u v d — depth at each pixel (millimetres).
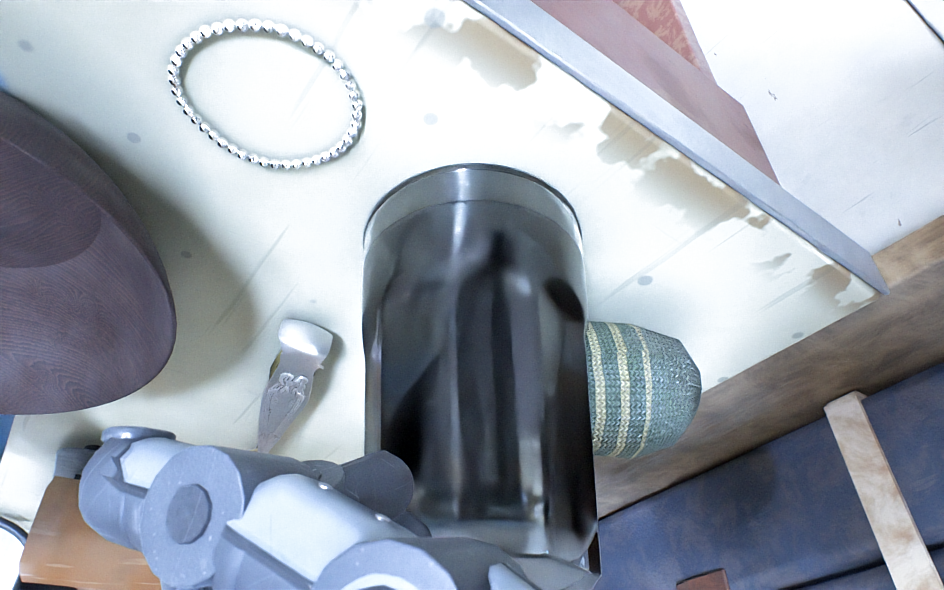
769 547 438
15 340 287
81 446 419
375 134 238
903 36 420
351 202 263
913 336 382
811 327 338
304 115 231
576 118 235
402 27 207
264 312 316
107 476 98
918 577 358
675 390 288
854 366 406
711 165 254
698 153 251
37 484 461
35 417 389
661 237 283
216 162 246
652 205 268
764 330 339
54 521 384
